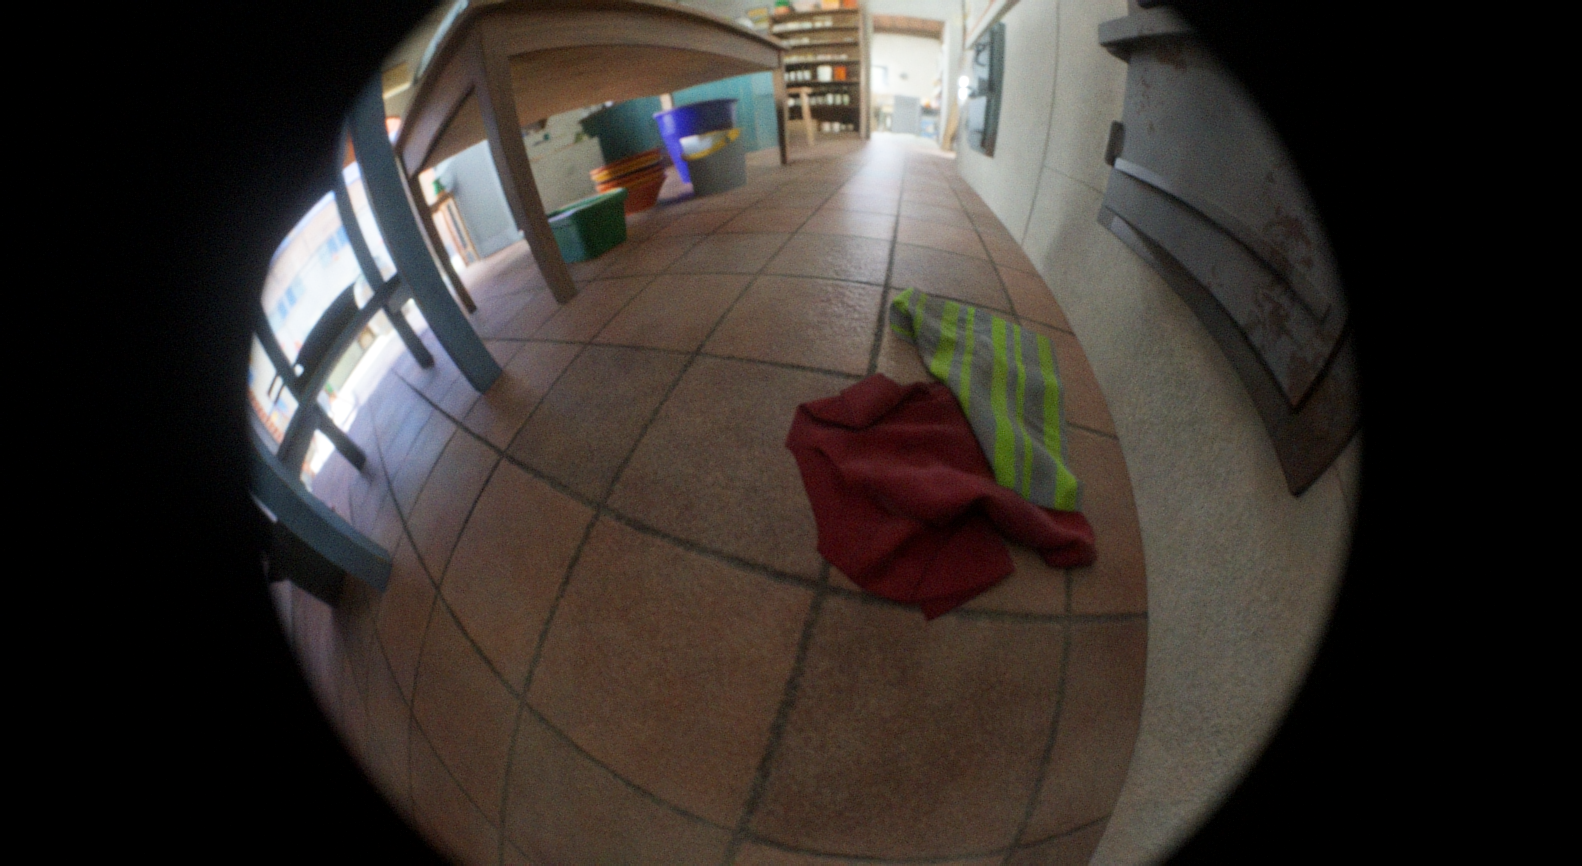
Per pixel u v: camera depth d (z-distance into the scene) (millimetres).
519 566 225
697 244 644
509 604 200
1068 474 242
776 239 620
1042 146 416
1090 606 183
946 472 251
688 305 469
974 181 1086
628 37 291
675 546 247
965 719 152
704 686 179
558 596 213
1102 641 160
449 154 297
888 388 309
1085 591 192
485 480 286
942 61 2498
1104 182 253
